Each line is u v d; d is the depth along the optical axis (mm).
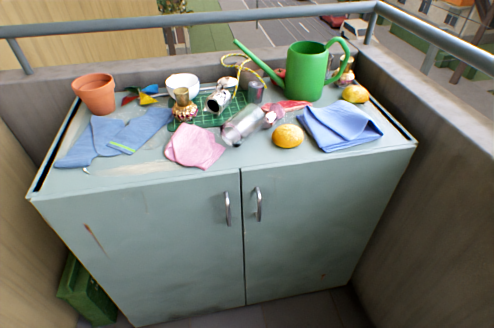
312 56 729
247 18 847
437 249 724
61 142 700
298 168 648
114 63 898
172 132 724
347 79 848
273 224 781
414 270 824
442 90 744
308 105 792
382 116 765
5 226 831
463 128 621
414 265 821
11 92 829
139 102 835
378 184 748
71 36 1457
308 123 712
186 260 822
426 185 732
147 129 721
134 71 857
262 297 1106
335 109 737
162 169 624
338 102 756
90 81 788
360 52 946
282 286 1071
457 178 636
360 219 850
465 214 628
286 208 743
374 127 711
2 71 865
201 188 632
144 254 762
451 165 648
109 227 662
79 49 1535
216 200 669
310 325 1128
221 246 807
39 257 966
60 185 593
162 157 654
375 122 689
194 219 702
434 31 692
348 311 1164
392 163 700
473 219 610
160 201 636
